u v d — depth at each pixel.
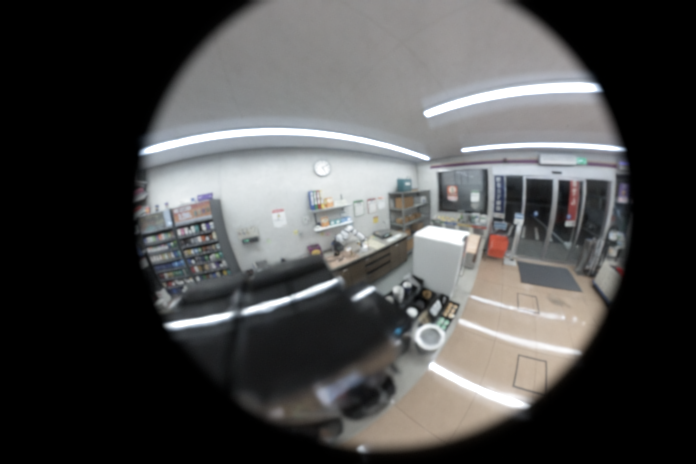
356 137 1.623
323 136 1.431
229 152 0.822
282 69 0.300
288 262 0.398
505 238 2.019
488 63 0.272
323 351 0.111
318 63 0.359
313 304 0.282
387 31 0.215
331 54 0.320
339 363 0.094
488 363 0.365
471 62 0.318
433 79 0.558
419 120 1.224
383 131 1.533
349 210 2.347
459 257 0.733
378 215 2.869
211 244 0.653
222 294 0.145
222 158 0.758
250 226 1.167
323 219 1.848
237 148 0.870
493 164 2.160
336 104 0.826
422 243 0.962
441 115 1.063
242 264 1.026
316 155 1.803
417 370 0.312
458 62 0.352
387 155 2.869
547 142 0.813
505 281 1.411
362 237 1.864
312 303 0.289
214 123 0.319
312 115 0.902
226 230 0.888
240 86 0.233
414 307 0.808
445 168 3.148
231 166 0.887
